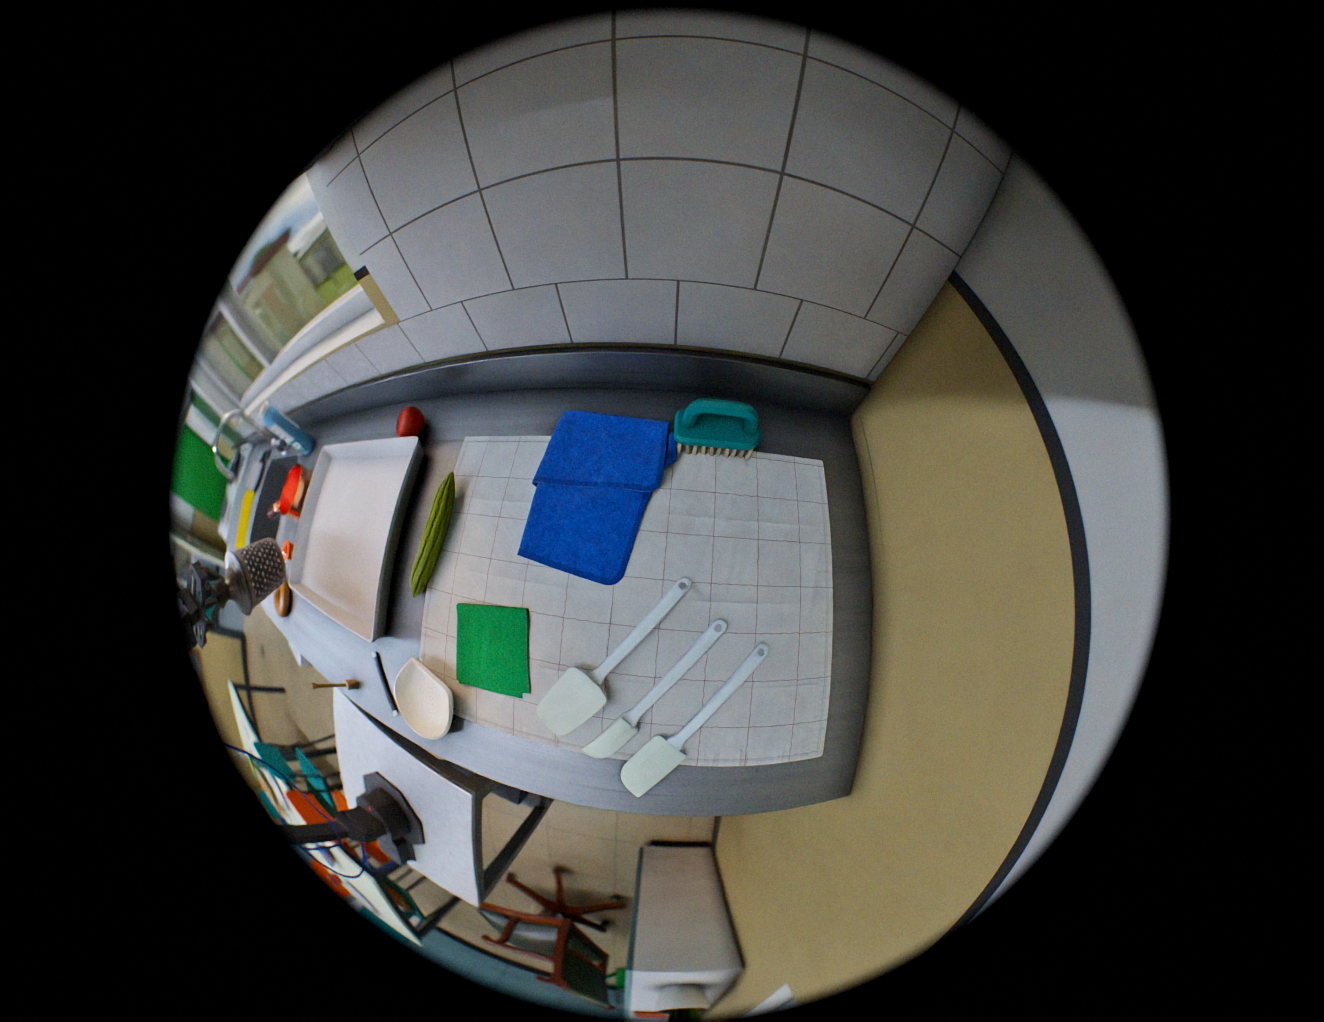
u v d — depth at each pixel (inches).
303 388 13.36
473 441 17.06
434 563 13.98
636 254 10.13
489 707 12.26
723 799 11.12
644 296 12.34
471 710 12.09
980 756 4.49
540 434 17.23
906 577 12.21
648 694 12.66
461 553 14.80
